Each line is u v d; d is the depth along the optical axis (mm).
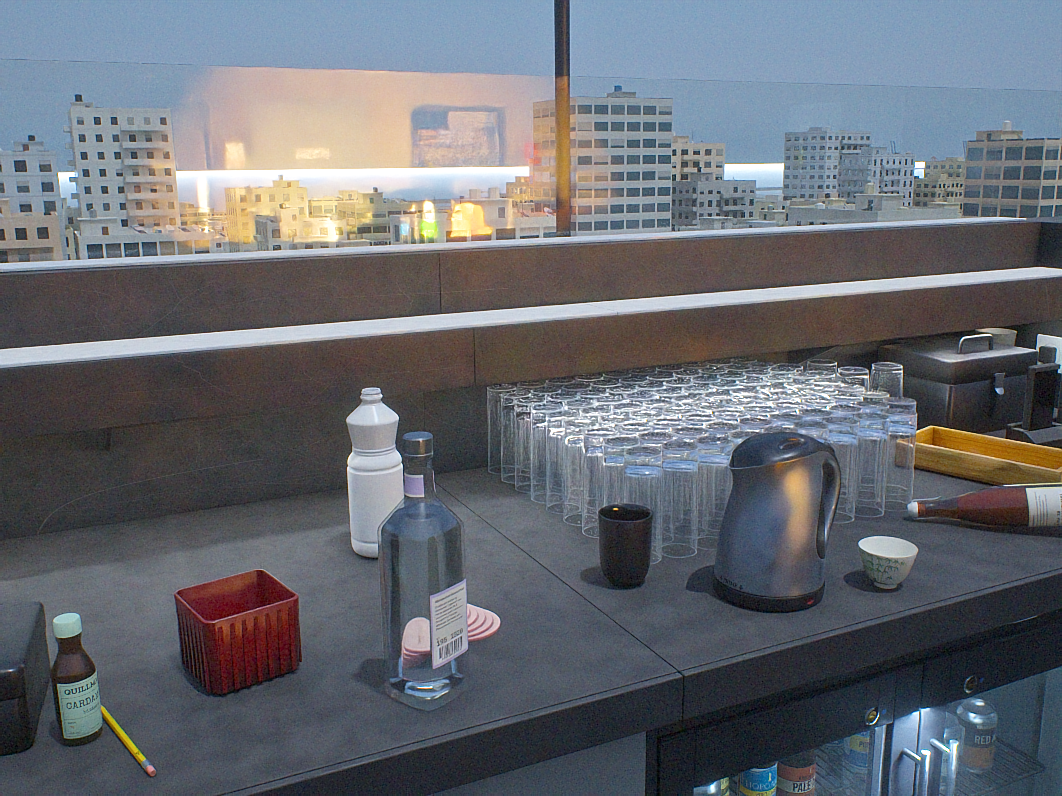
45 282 1491
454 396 1941
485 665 1205
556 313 1755
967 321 2151
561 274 1868
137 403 1439
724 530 1375
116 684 1172
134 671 1201
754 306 1892
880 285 2094
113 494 1699
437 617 1085
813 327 1966
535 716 1095
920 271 2267
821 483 1355
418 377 1621
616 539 1391
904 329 2075
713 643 1254
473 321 1677
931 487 1841
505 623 1315
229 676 1141
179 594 1199
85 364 1399
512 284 1827
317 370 1546
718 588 1385
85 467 1670
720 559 1377
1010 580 1430
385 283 1722
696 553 1543
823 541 1356
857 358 2383
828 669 1282
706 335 1856
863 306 2012
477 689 1150
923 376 2192
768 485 1321
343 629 1304
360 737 1057
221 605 1235
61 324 1512
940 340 2368
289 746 1042
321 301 1679
